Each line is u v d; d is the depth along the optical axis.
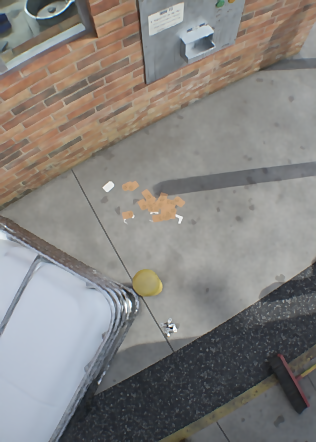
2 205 2.497
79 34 1.519
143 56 1.852
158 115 2.609
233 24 1.971
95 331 1.310
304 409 2.224
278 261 2.457
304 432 2.186
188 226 2.516
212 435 2.200
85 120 2.133
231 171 2.599
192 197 2.559
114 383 2.290
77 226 2.522
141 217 2.532
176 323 2.376
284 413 2.223
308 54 2.827
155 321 2.380
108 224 2.523
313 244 2.479
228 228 2.510
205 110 2.705
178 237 2.500
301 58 2.817
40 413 1.212
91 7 1.337
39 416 1.210
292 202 2.546
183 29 1.791
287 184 2.575
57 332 1.264
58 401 1.251
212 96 2.732
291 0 2.007
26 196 2.572
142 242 2.494
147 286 1.438
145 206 2.547
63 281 1.349
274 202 2.547
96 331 1.314
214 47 1.959
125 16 1.493
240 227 2.511
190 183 2.581
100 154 2.635
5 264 1.326
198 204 2.548
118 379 2.296
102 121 2.256
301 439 2.175
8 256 1.346
